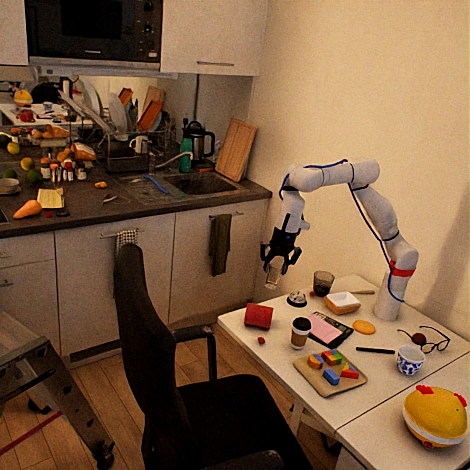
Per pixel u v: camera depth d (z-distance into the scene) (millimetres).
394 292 1818
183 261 2516
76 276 2166
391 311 1854
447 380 1580
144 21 2106
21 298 2049
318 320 1791
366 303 1979
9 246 1922
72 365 2434
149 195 2411
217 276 2718
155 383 1049
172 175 2729
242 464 1220
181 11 2188
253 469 1211
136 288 1154
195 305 2710
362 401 1443
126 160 2880
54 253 2053
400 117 1929
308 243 2499
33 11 1837
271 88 2539
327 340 1692
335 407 1406
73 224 2028
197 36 2287
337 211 2294
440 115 1788
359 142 2119
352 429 1335
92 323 2330
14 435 2038
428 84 1807
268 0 2439
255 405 1698
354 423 1357
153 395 1070
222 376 2525
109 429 2124
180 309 2651
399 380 1552
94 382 2377
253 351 1604
